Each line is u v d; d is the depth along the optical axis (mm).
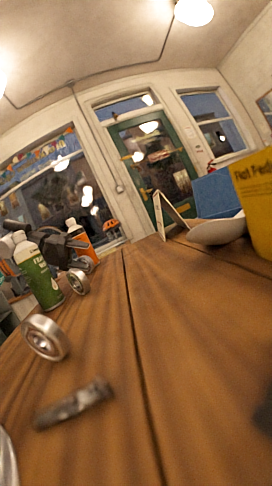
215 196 588
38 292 324
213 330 119
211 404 61
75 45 998
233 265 196
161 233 545
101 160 2078
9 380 126
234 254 221
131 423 65
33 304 1776
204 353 102
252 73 1520
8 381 124
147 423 63
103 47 1177
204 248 300
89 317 239
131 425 63
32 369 145
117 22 823
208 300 160
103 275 438
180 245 387
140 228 2232
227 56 1620
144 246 554
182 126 2141
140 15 764
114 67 1619
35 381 123
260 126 2153
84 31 835
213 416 52
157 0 542
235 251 227
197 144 2195
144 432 56
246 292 139
